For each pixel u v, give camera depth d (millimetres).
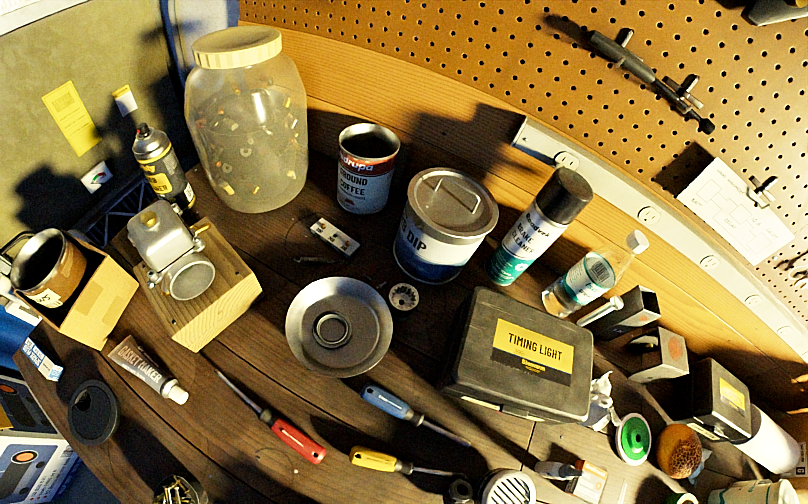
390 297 420
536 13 268
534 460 366
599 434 401
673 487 353
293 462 310
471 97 394
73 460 638
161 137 353
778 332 339
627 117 308
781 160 213
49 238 252
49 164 380
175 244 262
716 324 450
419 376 410
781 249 278
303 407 352
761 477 367
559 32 274
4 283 311
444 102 418
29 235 382
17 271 208
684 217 356
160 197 415
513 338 379
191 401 315
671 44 216
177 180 414
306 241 491
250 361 367
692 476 357
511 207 514
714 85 217
